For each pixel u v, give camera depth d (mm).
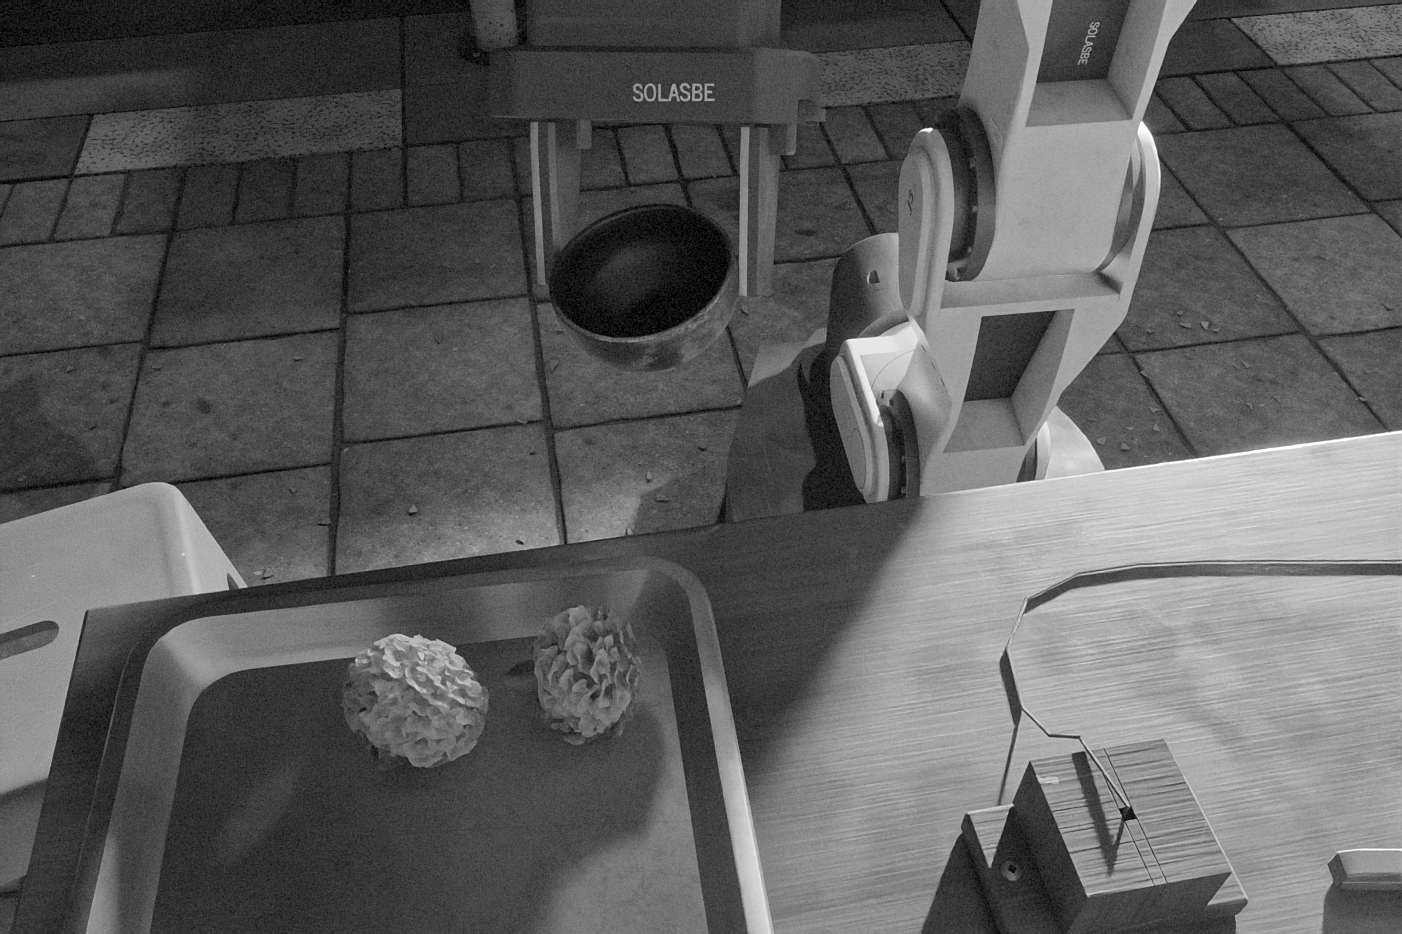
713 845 431
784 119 400
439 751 442
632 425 1688
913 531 550
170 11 2580
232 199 2084
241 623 487
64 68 2401
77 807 452
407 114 2278
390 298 1890
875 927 421
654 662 497
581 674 438
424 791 456
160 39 2489
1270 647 505
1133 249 966
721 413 1706
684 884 430
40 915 423
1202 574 533
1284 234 2017
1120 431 1682
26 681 859
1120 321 1016
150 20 2550
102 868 410
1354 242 2002
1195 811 405
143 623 512
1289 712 483
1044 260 949
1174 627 512
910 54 2454
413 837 443
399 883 430
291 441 1663
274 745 470
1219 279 1931
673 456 1645
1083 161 892
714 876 426
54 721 835
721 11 391
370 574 531
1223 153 2199
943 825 448
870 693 489
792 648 504
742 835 418
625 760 465
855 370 1267
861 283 1365
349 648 499
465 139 2223
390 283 1917
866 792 457
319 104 2305
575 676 437
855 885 432
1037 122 866
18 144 2198
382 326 1840
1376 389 1746
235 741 471
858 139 2227
